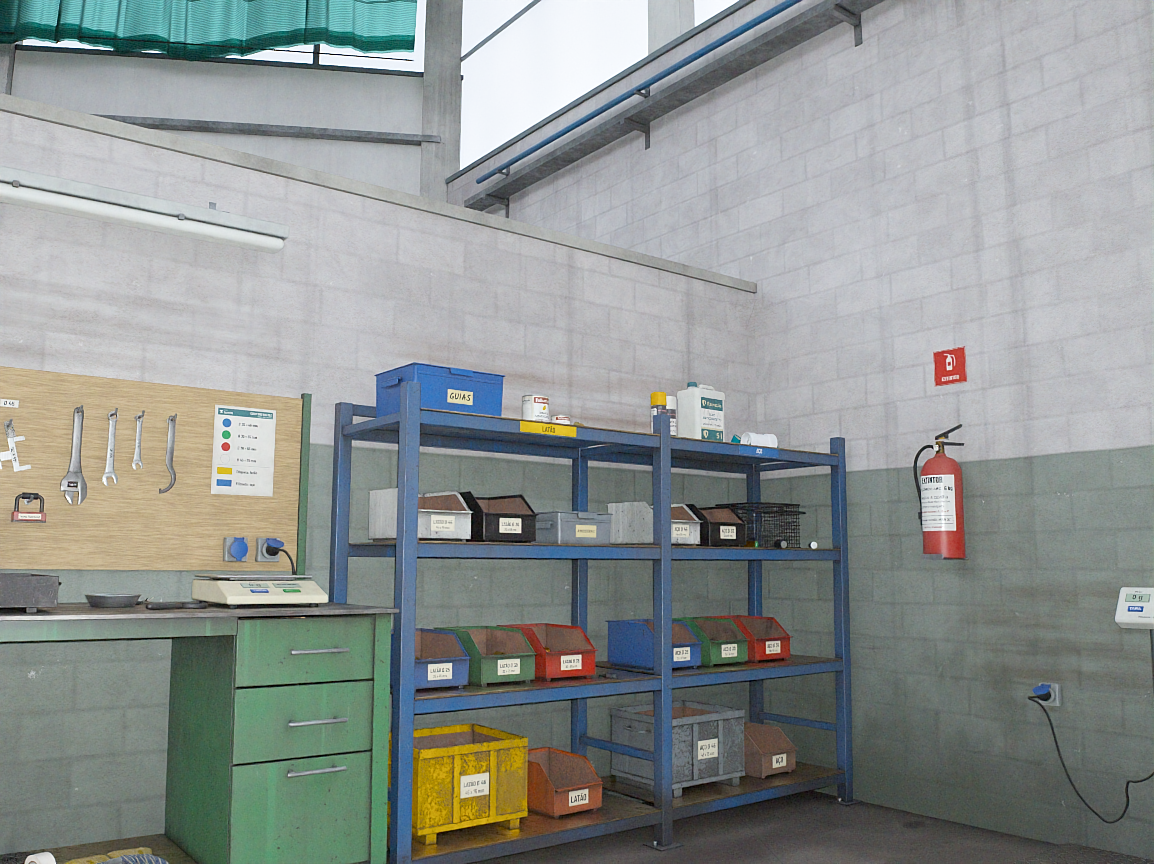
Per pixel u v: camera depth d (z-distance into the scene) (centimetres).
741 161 506.5
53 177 281.9
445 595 368.3
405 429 302.3
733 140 512.5
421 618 361.2
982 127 395.6
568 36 668.1
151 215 299.1
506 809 321.6
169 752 296.8
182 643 293.4
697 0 563.4
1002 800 365.9
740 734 391.2
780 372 474.1
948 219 405.6
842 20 453.0
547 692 324.9
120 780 292.9
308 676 264.9
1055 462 360.9
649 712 408.6
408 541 298.6
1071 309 360.3
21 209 291.4
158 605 256.3
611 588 417.5
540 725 388.6
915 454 410.0
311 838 260.6
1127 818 328.7
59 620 228.3
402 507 299.8
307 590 283.2
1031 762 358.2
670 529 365.1
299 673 263.4
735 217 507.0
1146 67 343.3
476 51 771.3
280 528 329.3
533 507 396.9
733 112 514.0
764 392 481.4
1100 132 355.7
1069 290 361.5
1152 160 339.8
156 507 305.3
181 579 310.2
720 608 456.1
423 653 341.5
